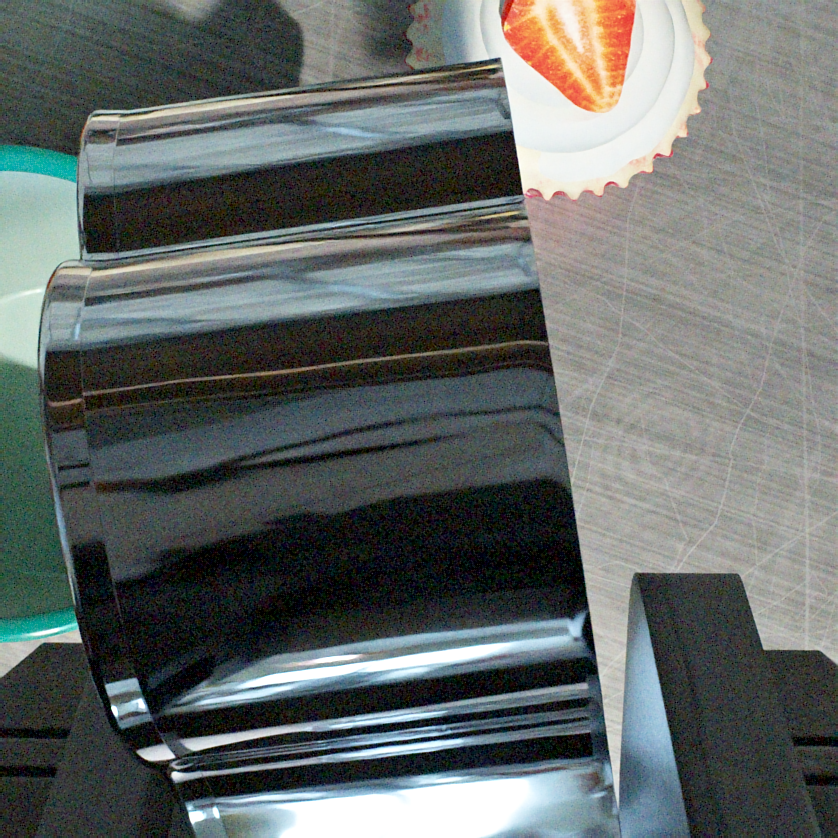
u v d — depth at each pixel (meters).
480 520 0.080
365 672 0.084
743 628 0.116
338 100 0.096
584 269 0.463
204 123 0.097
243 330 0.082
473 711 0.087
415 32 0.425
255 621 0.082
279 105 0.097
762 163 0.469
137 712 0.085
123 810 0.097
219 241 0.093
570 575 0.081
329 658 0.083
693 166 0.468
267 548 0.081
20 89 0.455
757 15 0.472
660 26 0.412
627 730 0.127
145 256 0.088
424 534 0.081
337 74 0.462
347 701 0.085
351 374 0.081
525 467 0.080
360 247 0.084
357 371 0.081
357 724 0.087
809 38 0.472
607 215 0.465
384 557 0.081
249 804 0.097
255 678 0.084
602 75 0.403
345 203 0.093
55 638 0.446
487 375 0.080
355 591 0.082
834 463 0.465
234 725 0.086
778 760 0.102
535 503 0.080
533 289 0.081
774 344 0.466
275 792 0.096
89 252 0.093
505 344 0.080
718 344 0.465
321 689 0.084
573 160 0.422
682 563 0.460
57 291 0.085
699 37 0.429
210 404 0.081
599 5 0.393
